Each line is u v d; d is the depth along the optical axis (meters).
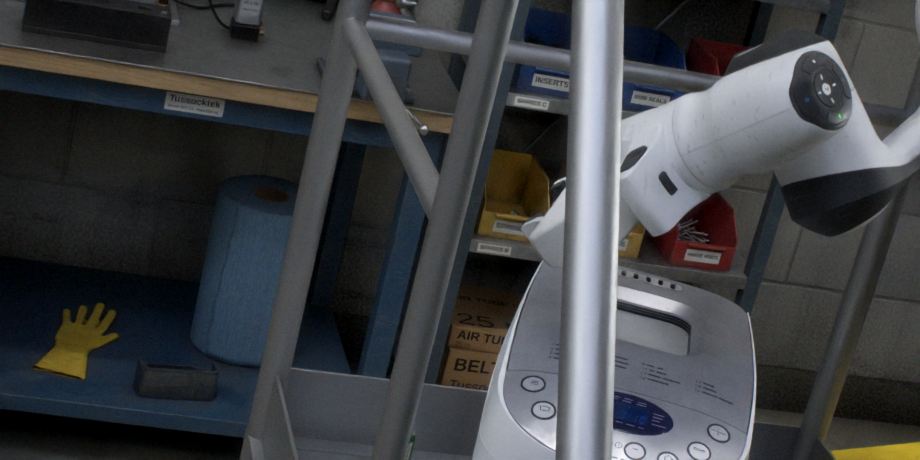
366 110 3.541
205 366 3.972
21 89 3.429
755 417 4.806
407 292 4.483
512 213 4.262
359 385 1.992
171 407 3.763
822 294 4.773
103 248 4.353
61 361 3.822
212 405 3.813
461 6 4.299
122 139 4.263
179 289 4.312
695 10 4.413
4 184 4.248
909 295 4.826
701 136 1.569
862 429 4.884
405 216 3.667
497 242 4.077
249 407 3.843
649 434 1.575
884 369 4.897
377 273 4.510
